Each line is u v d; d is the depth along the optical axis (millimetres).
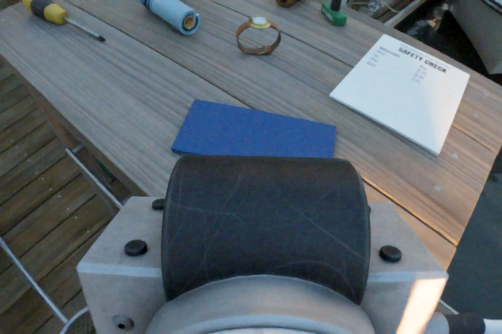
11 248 1121
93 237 1160
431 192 297
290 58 400
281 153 309
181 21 400
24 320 985
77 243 1145
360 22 460
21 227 1169
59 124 666
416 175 307
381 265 79
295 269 72
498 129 349
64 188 1269
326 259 72
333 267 72
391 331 83
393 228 96
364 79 377
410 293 77
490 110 367
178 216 73
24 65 393
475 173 312
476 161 321
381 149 324
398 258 80
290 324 60
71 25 445
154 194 288
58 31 437
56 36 430
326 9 452
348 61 402
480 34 1882
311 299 67
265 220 73
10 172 1308
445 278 75
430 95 368
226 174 80
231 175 79
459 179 307
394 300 78
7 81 1645
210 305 66
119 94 359
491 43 1797
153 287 78
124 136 324
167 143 320
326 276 72
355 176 80
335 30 443
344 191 76
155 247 86
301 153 310
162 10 416
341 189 77
